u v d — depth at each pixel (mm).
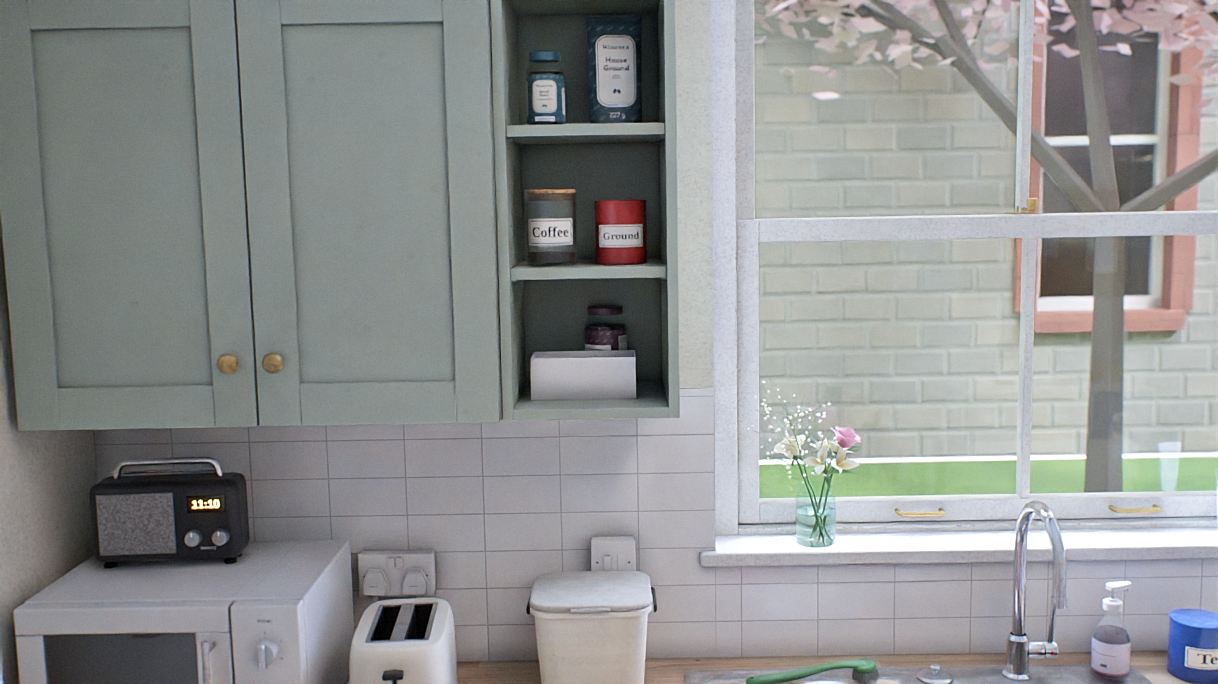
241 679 1856
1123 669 2129
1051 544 1947
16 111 1842
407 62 1838
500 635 2271
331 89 1844
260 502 2240
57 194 1866
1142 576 2252
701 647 2273
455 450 2226
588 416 1919
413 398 1897
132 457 2230
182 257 1877
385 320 1889
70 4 1821
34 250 1869
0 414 1892
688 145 2161
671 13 1839
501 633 2271
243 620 1844
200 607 1842
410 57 1837
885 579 2255
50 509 2051
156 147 1856
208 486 2024
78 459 2161
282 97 1838
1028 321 2328
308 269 1879
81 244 1875
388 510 2241
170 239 1874
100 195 1866
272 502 2240
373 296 1884
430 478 2233
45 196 1866
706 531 2244
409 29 1832
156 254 1877
